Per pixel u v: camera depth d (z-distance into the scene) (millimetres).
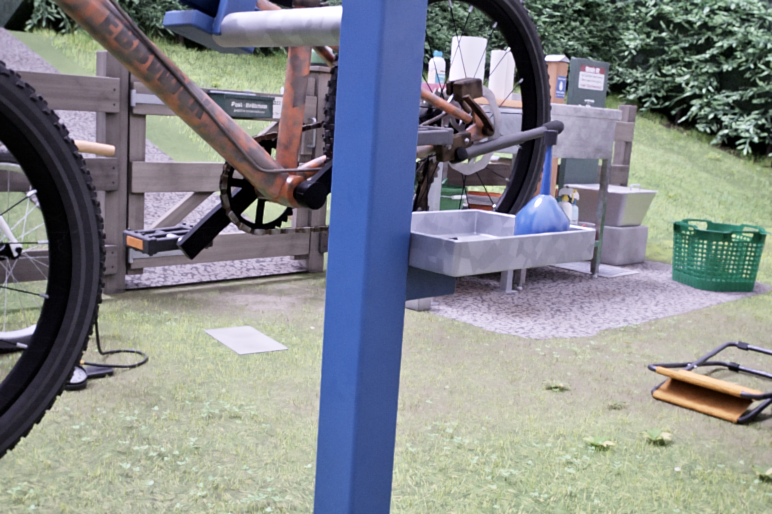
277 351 2689
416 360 2697
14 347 2477
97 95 3082
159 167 3320
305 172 1175
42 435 1909
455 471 1870
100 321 2898
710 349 3095
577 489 1811
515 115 3547
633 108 5716
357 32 779
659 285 4310
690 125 12387
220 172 3518
